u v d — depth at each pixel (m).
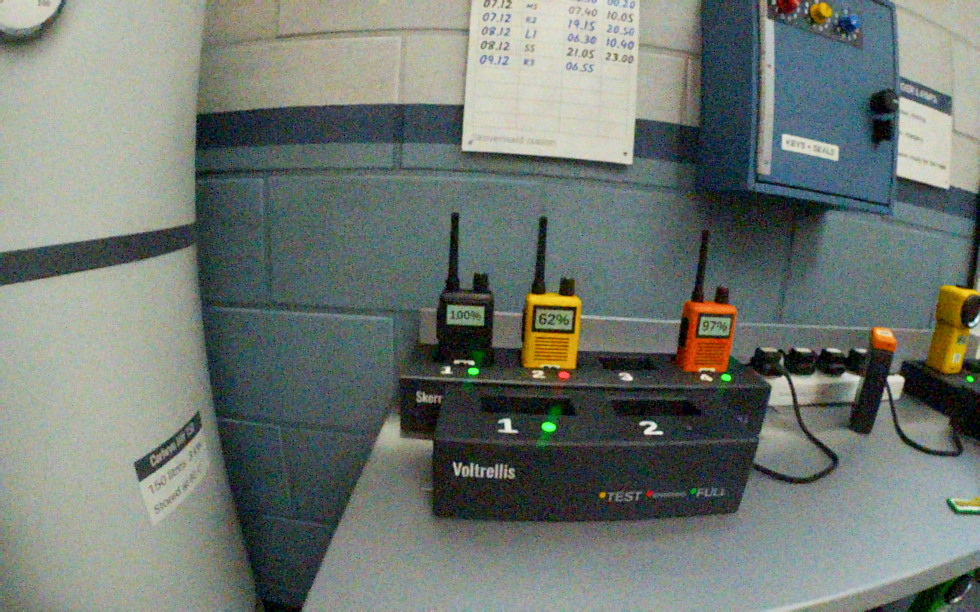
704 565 0.270
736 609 0.227
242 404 0.774
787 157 0.514
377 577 0.257
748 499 0.341
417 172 0.686
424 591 0.250
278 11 0.620
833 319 0.736
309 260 0.714
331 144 0.672
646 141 0.671
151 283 0.358
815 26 0.470
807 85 0.491
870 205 0.526
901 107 0.625
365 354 0.750
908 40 0.607
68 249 0.264
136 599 0.319
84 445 0.285
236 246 0.709
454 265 0.478
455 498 0.318
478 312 0.471
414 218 0.699
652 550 0.289
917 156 0.645
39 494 0.247
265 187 0.689
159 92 0.334
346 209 0.695
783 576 0.249
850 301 0.728
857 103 0.493
